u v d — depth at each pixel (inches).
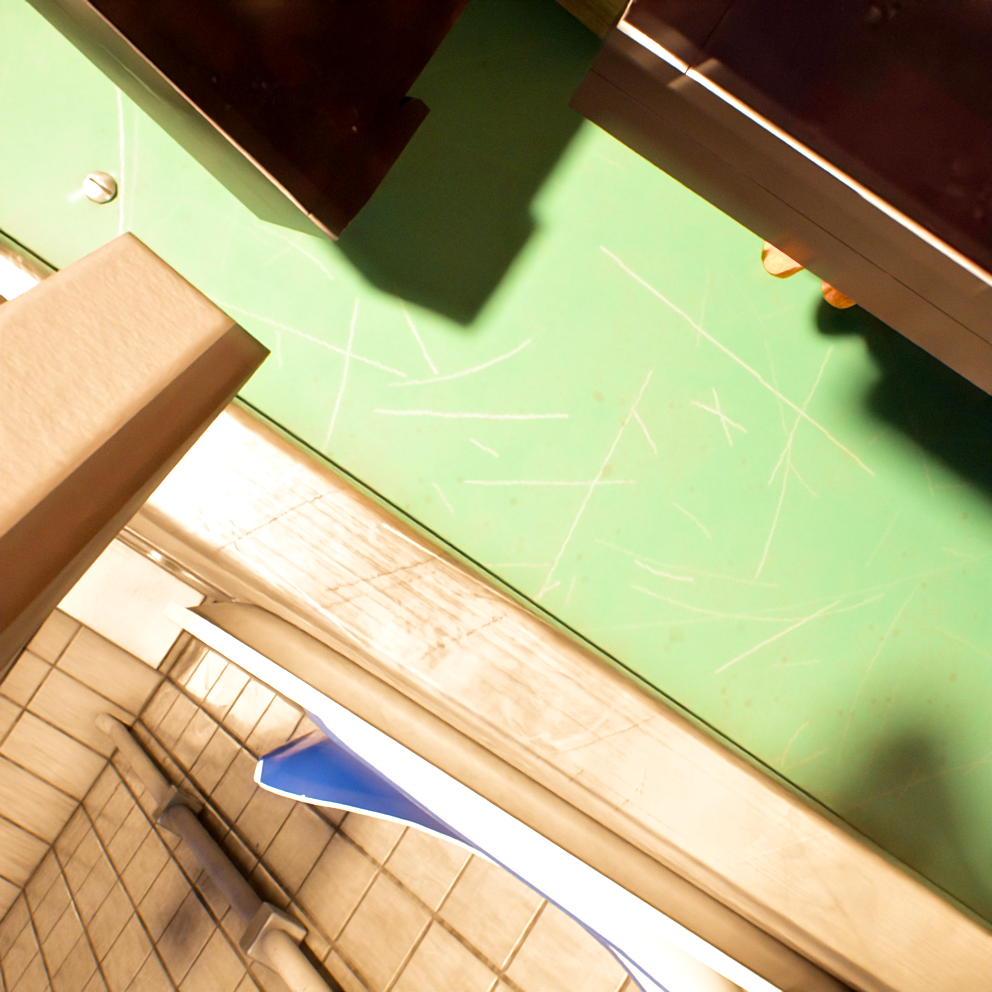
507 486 14.35
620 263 14.63
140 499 2.25
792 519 15.28
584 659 14.01
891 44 6.00
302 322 13.71
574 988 27.99
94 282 2.16
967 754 15.99
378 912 36.43
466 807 14.27
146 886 52.13
